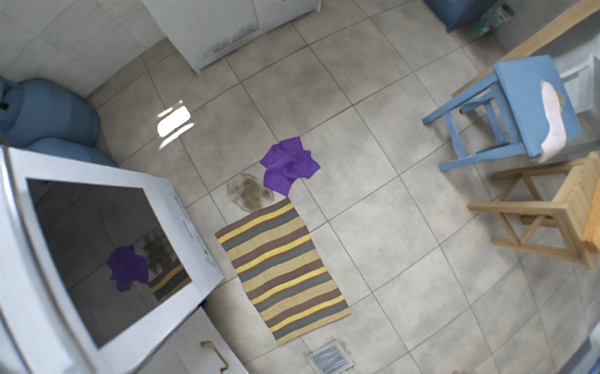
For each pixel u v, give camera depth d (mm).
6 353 142
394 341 840
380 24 940
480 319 843
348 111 908
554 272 853
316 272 853
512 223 873
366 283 859
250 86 916
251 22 784
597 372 793
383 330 844
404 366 831
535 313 839
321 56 926
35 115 571
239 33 805
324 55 926
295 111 908
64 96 683
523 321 838
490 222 874
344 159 894
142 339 344
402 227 874
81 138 789
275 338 834
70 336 199
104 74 889
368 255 867
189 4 570
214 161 894
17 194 217
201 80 919
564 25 366
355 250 869
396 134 901
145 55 932
